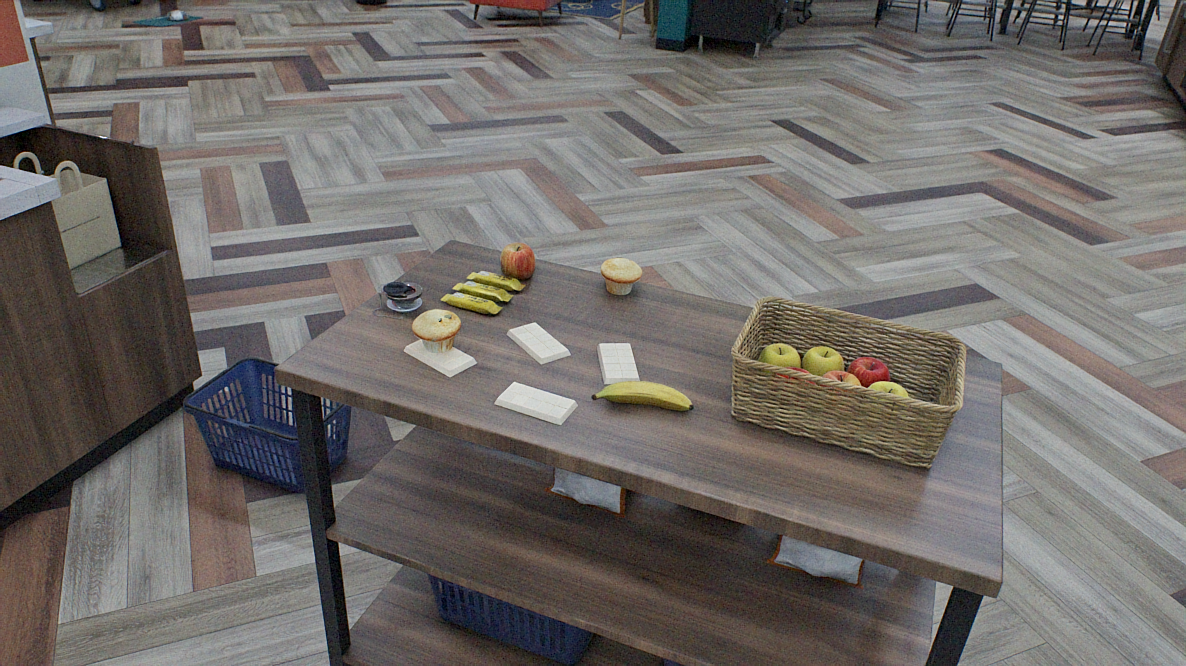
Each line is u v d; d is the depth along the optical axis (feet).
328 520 5.751
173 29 24.966
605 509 6.064
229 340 10.910
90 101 18.879
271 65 22.169
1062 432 10.130
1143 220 16.042
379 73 22.044
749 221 15.045
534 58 24.220
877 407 4.479
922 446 4.513
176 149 16.624
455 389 5.013
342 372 5.103
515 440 4.653
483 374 5.161
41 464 7.967
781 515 4.239
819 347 5.157
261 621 7.221
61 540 7.880
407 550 5.635
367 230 13.923
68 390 8.055
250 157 16.460
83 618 7.155
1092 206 16.529
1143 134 20.873
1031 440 9.963
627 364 5.268
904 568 4.099
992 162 18.476
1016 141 19.856
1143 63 27.779
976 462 4.677
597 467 4.524
